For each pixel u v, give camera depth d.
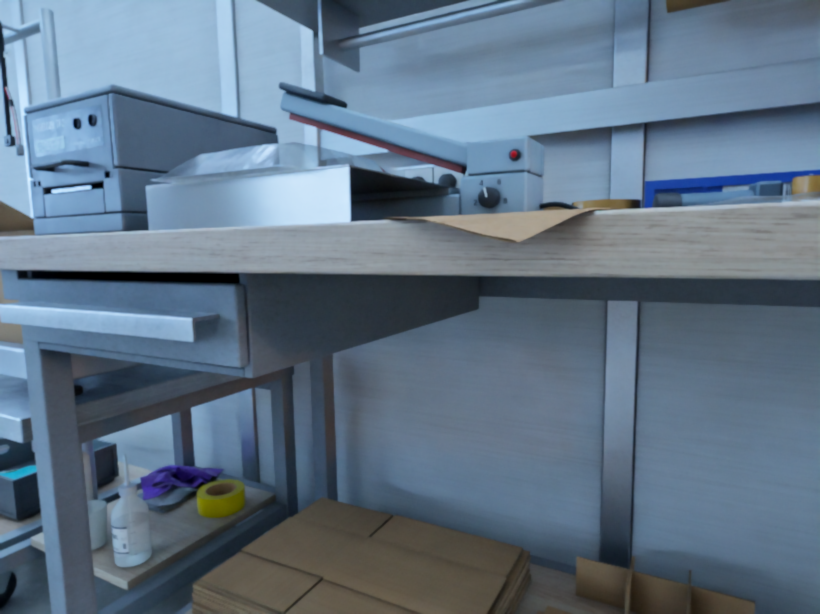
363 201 0.771
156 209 0.644
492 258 0.354
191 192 0.612
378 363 1.405
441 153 0.727
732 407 1.025
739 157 0.974
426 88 1.252
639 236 0.310
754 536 1.032
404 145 0.753
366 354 1.420
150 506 1.417
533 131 1.082
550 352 1.182
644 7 1.011
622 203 0.852
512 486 1.262
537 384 1.205
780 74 0.881
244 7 1.484
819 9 0.897
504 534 1.286
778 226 0.278
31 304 0.681
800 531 0.995
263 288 0.565
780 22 0.924
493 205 0.668
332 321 0.674
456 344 1.290
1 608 1.332
